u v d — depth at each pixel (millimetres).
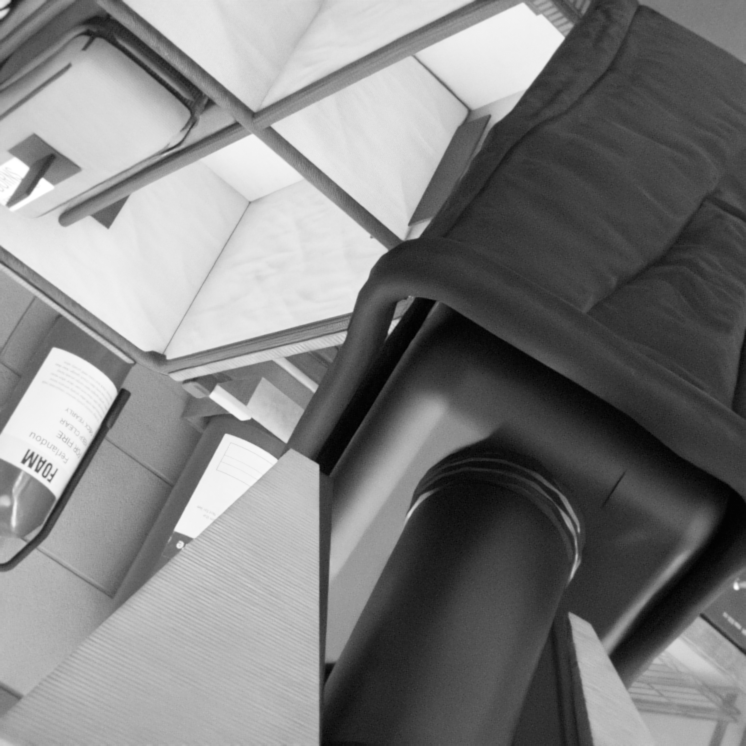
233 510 103
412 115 706
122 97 642
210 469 2268
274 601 99
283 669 94
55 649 2244
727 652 2383
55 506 2155
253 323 785
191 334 852
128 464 2360
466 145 700
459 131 717
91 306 846
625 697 122
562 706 117
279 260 815
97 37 635
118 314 856
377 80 695
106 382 2163
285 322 751
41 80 665
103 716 80
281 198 879
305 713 92
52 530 2261
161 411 2409
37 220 831
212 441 2305
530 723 119
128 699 82
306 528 108
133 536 2353
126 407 2367
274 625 97
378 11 603
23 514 2060
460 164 691
